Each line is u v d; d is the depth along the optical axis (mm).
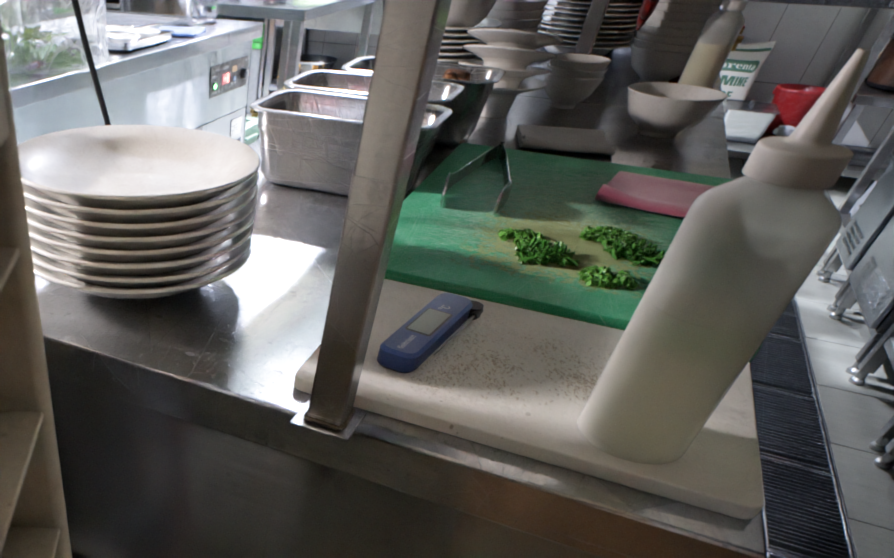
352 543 617
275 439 581
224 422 598
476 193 911
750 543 444
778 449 1979
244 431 593
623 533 474
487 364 588
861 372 2222
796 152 361
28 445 265
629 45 1744
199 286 650
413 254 751
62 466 770
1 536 227
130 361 613
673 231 811
